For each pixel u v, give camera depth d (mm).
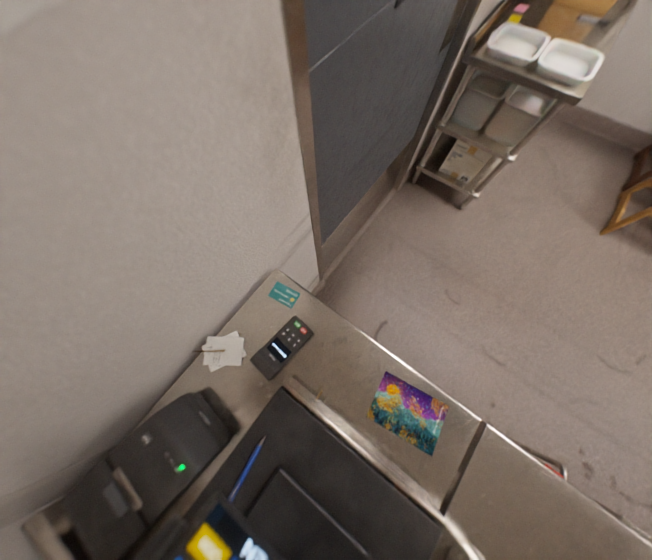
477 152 1454
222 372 626
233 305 694
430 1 657
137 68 223
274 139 428
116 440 600
